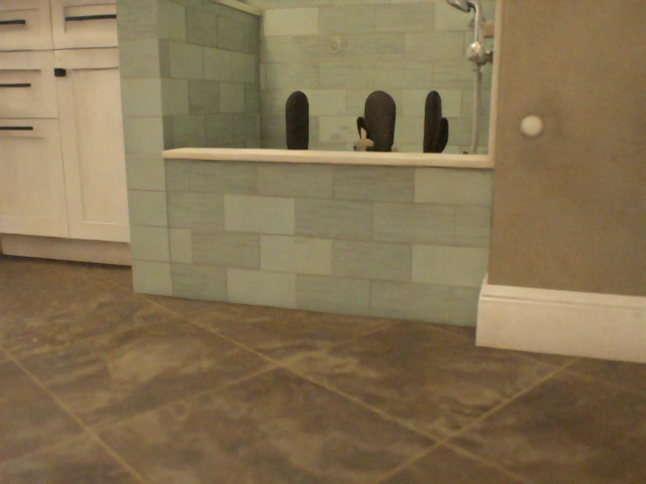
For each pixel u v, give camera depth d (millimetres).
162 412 1094
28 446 980
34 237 2160
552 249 1319
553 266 1326
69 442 994
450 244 1482
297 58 2192
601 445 985
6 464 930
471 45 1449
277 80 2230
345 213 1541
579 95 1240
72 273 1973
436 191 1465
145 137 1657
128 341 1417
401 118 2132
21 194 2047
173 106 1681
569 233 1302
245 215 1621
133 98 1643
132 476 905
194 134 1805
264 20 2197
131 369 1269
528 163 1297
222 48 1943
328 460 949
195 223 1668
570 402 1129
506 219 1334
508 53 1262
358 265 1560
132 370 1264
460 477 904
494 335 1379
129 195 1709
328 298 1603
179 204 1670
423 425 1052
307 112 1973
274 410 1103
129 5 1590
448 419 1071
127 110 1655
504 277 1362
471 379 1226
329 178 1533
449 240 1480
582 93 1238
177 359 1320
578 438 1007
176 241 1697
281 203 1584
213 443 995
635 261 1276
